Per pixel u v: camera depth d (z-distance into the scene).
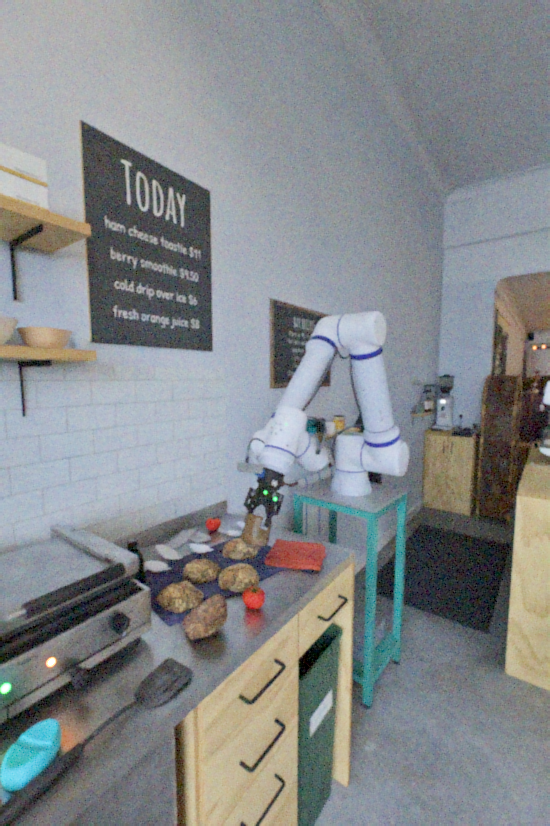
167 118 1.287
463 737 1.547
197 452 1.482
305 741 1.130
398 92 2.729
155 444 1.320
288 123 1.839
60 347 0.932
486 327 4.232
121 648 0.815
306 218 2.020
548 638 1.765
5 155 0.763
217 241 1.509
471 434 3.929
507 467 3.866
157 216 1.264
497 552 3.180
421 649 2.049
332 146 2.194
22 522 0.997
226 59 1.487
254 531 1.009
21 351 0.795
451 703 1.709
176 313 1.352
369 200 2.655
